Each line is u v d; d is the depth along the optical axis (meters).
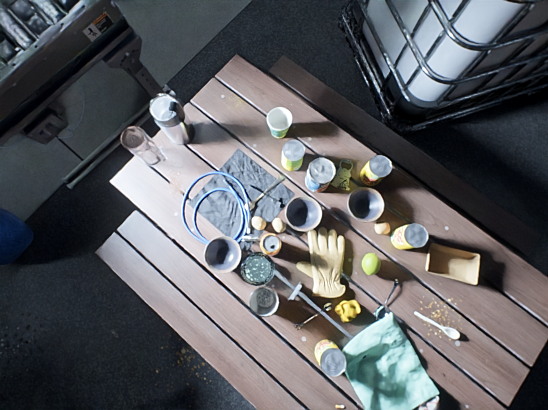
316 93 1.474
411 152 1.392
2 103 1.195
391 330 0.922
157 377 1.577
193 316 1.238
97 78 2.012
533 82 1.726
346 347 0.907
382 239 1.012
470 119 1.895
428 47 1.342
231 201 1.051
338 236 1.007
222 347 1.209
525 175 1.803
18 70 1.112
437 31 1.263
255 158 1.088
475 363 0.918
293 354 1.198
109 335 1.630
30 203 1.813
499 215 1.316
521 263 0.985
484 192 1.782
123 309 1.660
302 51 2.036
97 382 1.576
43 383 1.579
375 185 1.057
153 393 1.559
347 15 1.953
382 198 1.045
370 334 0.920
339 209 1.038
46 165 1.870
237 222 1.033
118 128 1.921
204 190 1.062
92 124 1.931
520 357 0.920
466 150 1.847
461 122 1.892
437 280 0.977
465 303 0.959
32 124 1.315
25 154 1.890
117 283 1.694
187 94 1.973
